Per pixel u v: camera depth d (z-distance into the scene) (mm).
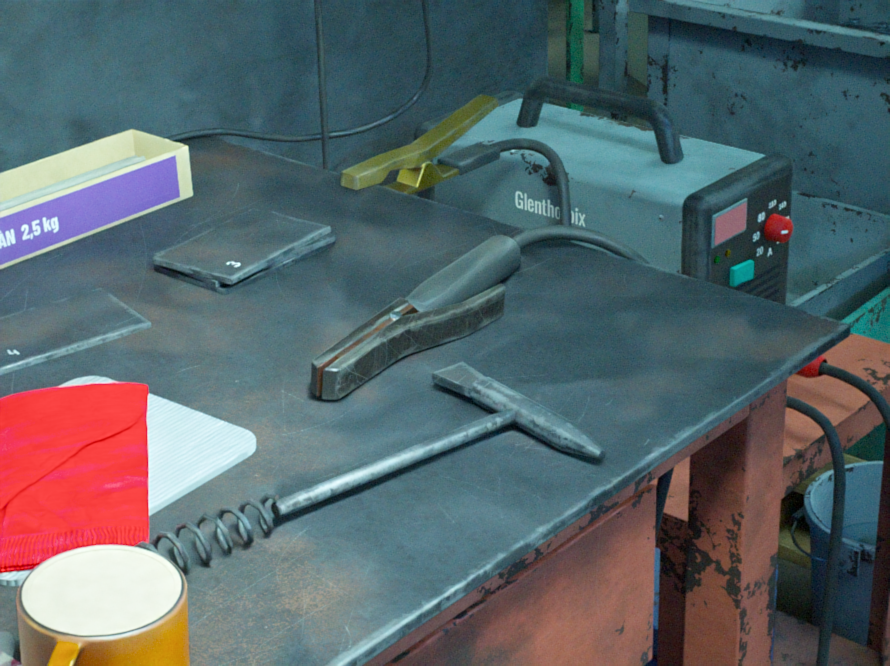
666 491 1407
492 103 1575
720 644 1292
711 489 1244
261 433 1095
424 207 1437
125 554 872
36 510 1002
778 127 2917
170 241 1389
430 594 927
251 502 974
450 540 974
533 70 2085
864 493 2149
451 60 1967
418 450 1039
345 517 1000
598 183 1623
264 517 972
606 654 1135
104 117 1616
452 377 1127
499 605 1023
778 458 1246
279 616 913
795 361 1161
